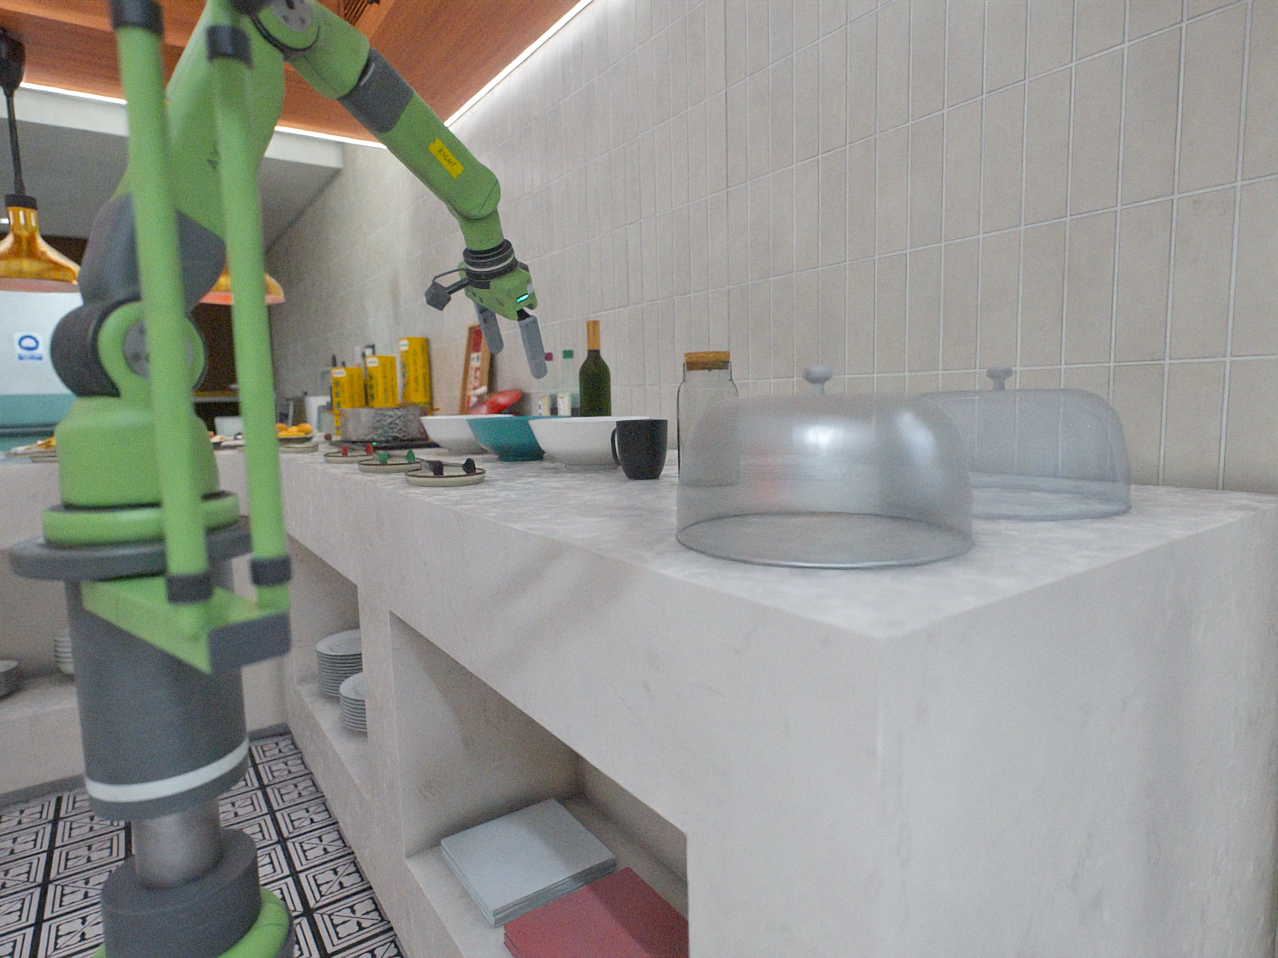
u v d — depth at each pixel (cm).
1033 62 107.1
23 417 663.3
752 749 50.5
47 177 420.9
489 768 136.2
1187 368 94.7
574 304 219.4
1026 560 58.0
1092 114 101.3
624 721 64.0
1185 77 92.3
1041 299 108.9
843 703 43.5
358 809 154.7
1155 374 97.7
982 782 48.4
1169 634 65.3
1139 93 96.5
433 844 130.9
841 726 43.8
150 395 53.8
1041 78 106.3
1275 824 89.5
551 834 129.4
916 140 123.4
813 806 46.2
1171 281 95.5
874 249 131.9
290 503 191.4
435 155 80.0
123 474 52.6
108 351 51.8
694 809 56.6
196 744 56.3
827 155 138.7
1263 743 84.2
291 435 248.5
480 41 219.2
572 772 146.9
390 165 347.8
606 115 197.5
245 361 41.0
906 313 127.8
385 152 352.4
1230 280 90.4
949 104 118.1
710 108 164.0
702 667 54.3
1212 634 71.7
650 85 180.9
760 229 154.5
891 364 131.0
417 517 106.3
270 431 41.9
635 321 194.4
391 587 120.3
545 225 229.9
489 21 207.8
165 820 57.6
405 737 126.5
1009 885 51.6
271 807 189.3
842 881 44.7
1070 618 54.0
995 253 114.0
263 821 183.0
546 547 73.5
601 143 200.6
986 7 112.1
